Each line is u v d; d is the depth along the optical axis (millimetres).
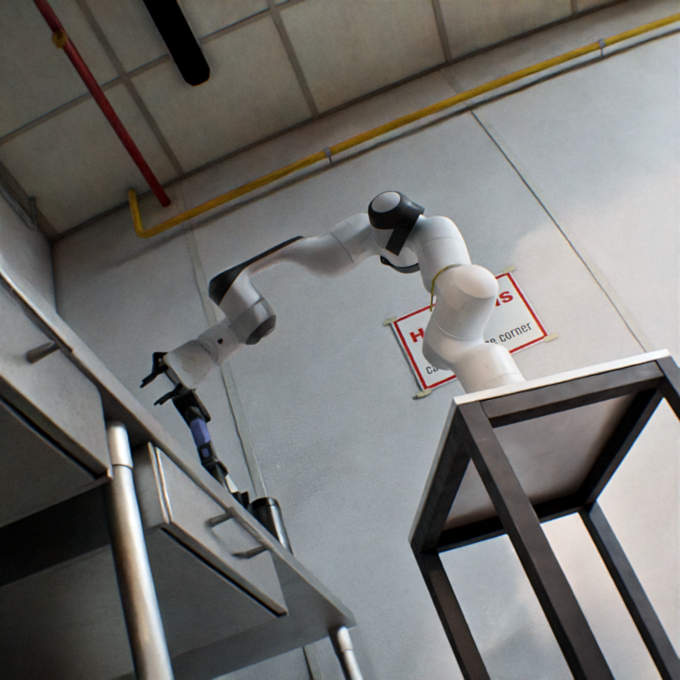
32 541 1010
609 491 2012
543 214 2585
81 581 1034
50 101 2720
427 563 1440
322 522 2193
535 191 2647
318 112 3157
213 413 2501
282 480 2301
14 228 2873
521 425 1259
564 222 2539
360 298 2596
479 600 1951
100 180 3071
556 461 1416
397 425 2299
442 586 1411
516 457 1346
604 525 1518
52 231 3176
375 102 3143
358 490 2218
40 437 769
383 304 2557
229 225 2964
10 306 771
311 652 1988
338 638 1856
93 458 832
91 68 2677
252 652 1859
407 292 2557
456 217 2679
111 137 2934
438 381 2339
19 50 2520
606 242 2453
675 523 1912
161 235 3043
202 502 1153
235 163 3163
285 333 2600
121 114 2870
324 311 2607
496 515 1524
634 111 2742
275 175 2945
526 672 1816
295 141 3137
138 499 1002
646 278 2339
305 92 3055
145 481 1015
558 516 1549
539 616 1885
